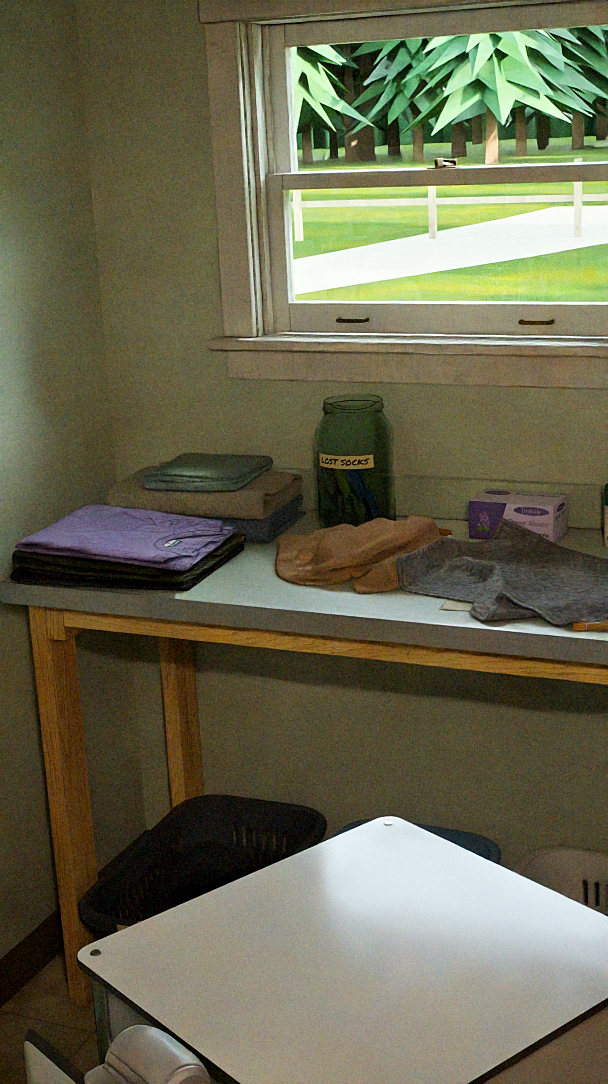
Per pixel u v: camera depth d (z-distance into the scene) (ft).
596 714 9.673
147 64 9.705
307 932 5.089
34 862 10.046
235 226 9.701
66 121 9.790
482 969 4.819
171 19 9.551
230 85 9.448
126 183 10.004
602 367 8.982
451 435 9.552
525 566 8.546
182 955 4.987
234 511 9.280
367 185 9.491
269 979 4.822
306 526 9.667
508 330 9.376
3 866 9.712
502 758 10.039
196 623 8.550
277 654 10.538
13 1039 9.432
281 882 5.432
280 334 9.965
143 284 10.162
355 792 10.589
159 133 9.805
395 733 10.324
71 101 9.828
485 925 5.078
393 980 4.782
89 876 9.657
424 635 7.748
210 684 10.842
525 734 9.920
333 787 10.653
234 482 9.342
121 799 11.066
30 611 9.016
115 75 9.819
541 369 9.139
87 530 9.037
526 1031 4.484
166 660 10.559
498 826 10.194
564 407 9.199
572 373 9.067
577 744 9.786
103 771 10.799
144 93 9.770
